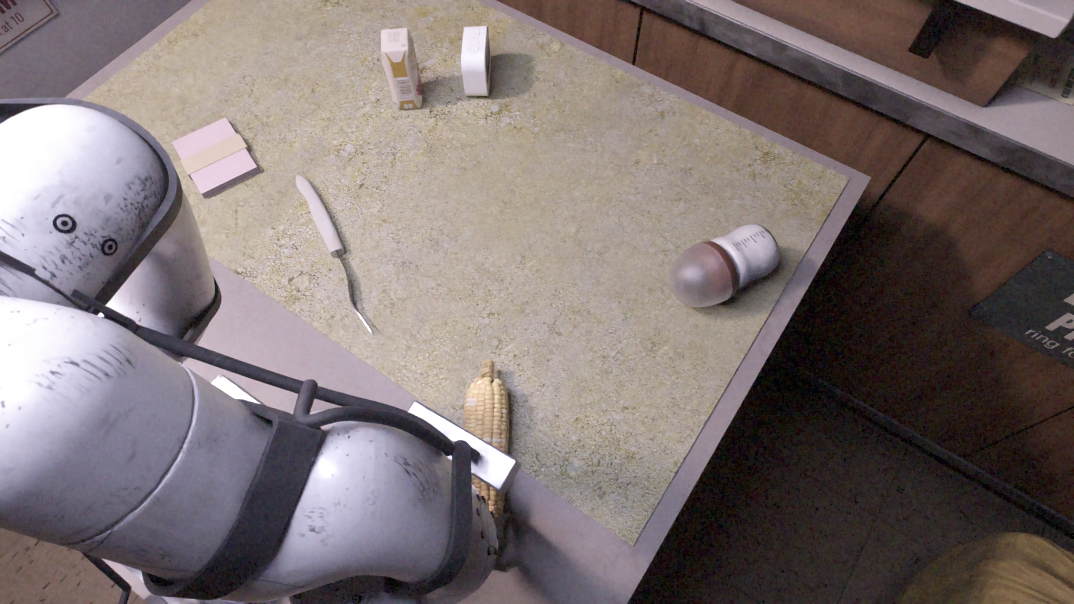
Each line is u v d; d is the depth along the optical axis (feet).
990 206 3.090
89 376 0.757
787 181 2.839
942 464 5.135
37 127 0.979
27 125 0.980
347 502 0.996
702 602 4.720
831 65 2.905
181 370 0.911
